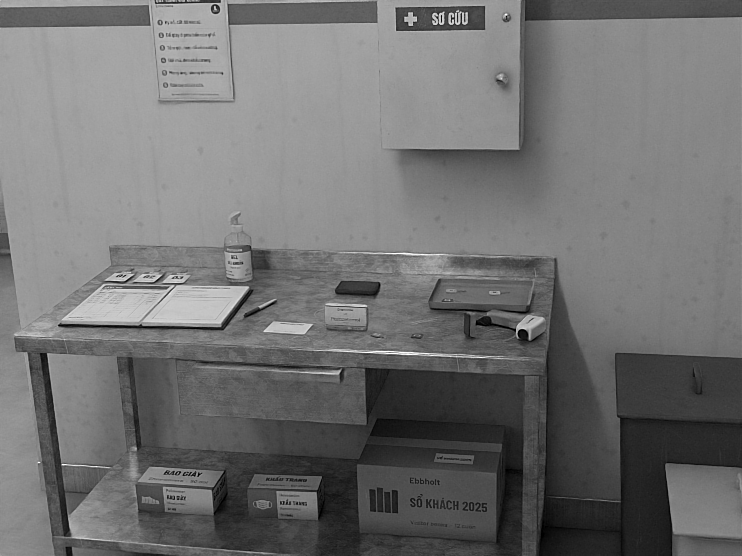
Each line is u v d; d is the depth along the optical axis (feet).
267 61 9.987
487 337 8.676
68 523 9.782
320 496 9.931
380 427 10.072
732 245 9.698
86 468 11.694
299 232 10.433
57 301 11.158
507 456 10.733
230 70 10.053
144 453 11.183
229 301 9.540
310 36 9.843
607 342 10.187
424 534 9.494
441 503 9.370
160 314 9.277
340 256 10.358
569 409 10.461
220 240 10.613
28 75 10.469
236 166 10.351
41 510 11.479
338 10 9.722
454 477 9.271
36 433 11.694
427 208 10.123
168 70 10.170
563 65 9.502
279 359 8.658
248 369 8.639
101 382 11.351
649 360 9.885
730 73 9.264
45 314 9.516
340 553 9.307
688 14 9.182
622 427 9.039
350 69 9.865
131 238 10.786
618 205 9.781
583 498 10.712
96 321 9.179
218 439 11.294
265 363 8.724
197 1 9.921
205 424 11.269
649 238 9.818
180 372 8.885
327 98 9.986
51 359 11.380
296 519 9.857
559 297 10.143
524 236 10.029
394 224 10.230
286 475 10.054
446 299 9.490
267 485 9.887
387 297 9.665
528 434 8.564
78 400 11.470
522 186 9.892
